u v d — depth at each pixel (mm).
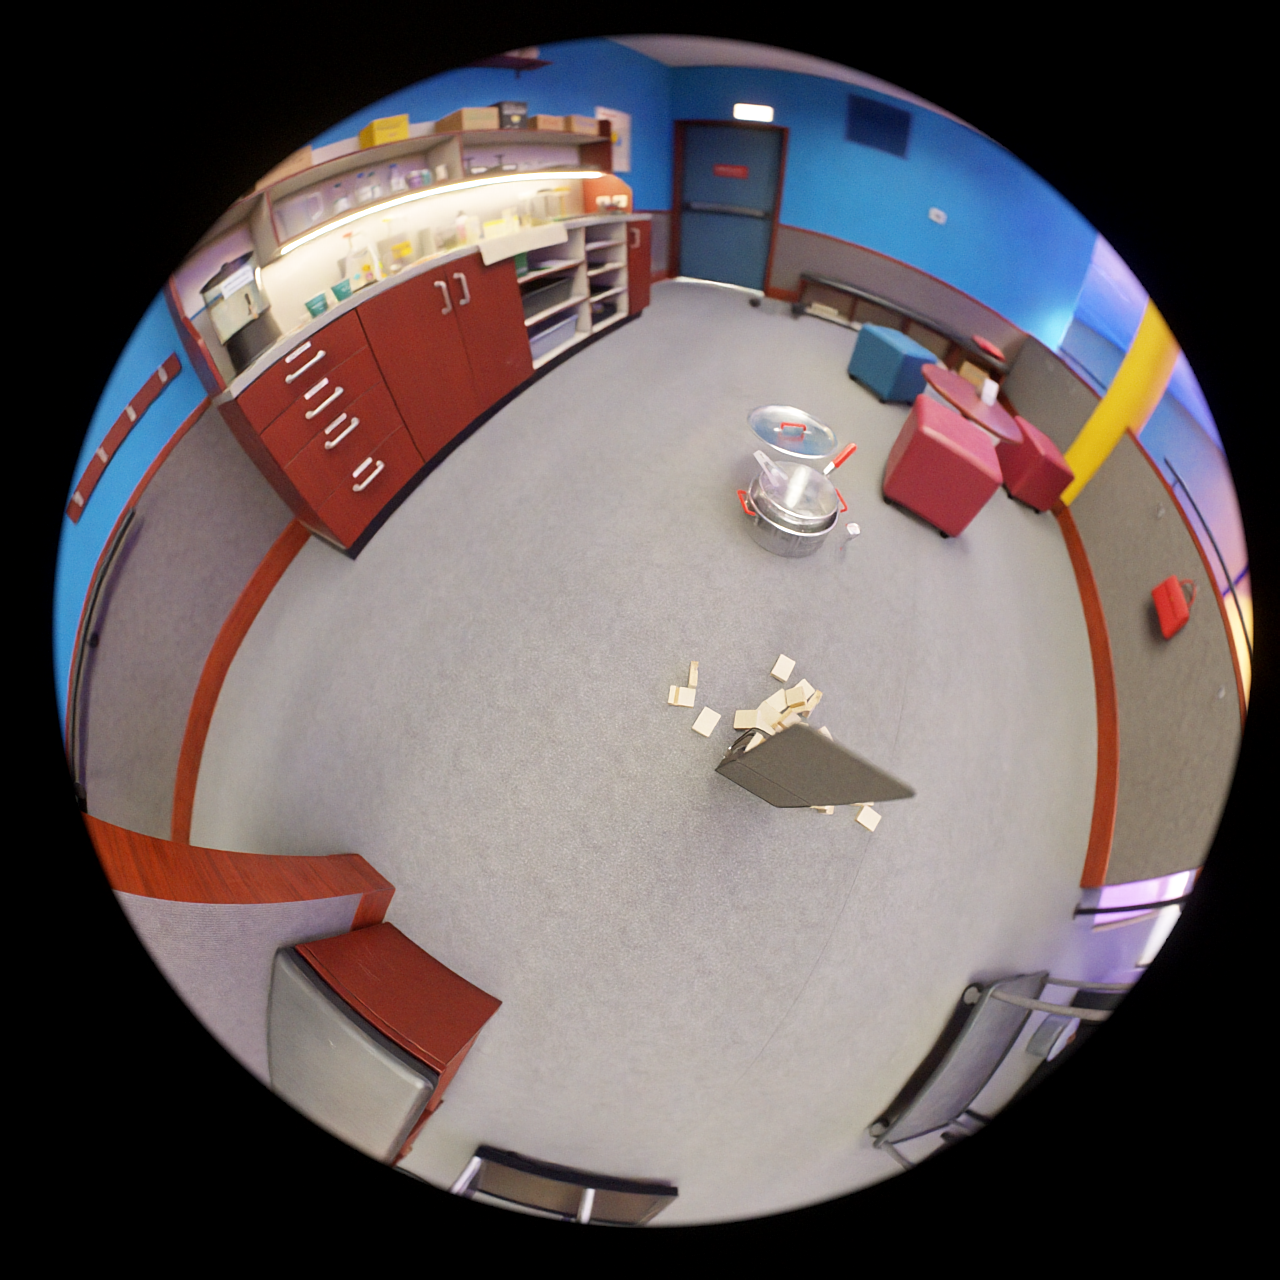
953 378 1287
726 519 1259
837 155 981
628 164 1358
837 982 615
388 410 988
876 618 1094
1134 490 674
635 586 1135
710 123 1031
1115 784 611
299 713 920
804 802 657
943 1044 394
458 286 902
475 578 1151
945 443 951
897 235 1519
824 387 1781
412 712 949
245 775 801
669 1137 338
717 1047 542
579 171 1007
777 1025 566
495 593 1124
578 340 1780
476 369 1261
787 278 2513
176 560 589
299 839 738
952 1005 482
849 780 431
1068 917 495
